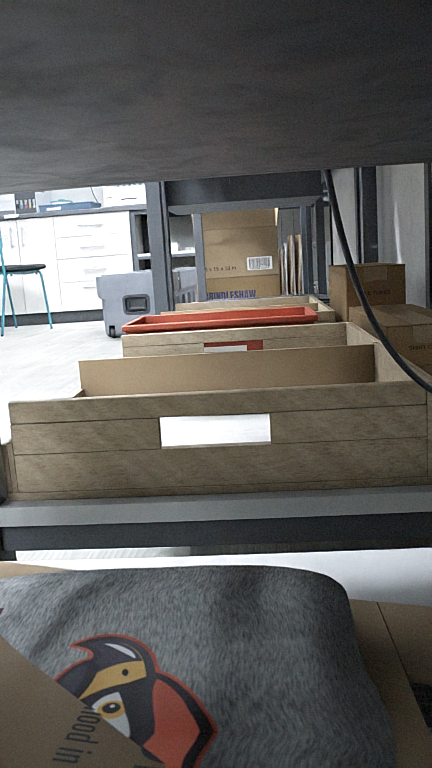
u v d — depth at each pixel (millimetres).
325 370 931
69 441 667
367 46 172
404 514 644
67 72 178
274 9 142
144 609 313
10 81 182
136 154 321
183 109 232
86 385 958
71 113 226
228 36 158
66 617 313
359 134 304
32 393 2396
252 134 288
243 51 170
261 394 645
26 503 676
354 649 290
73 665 273
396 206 1906
